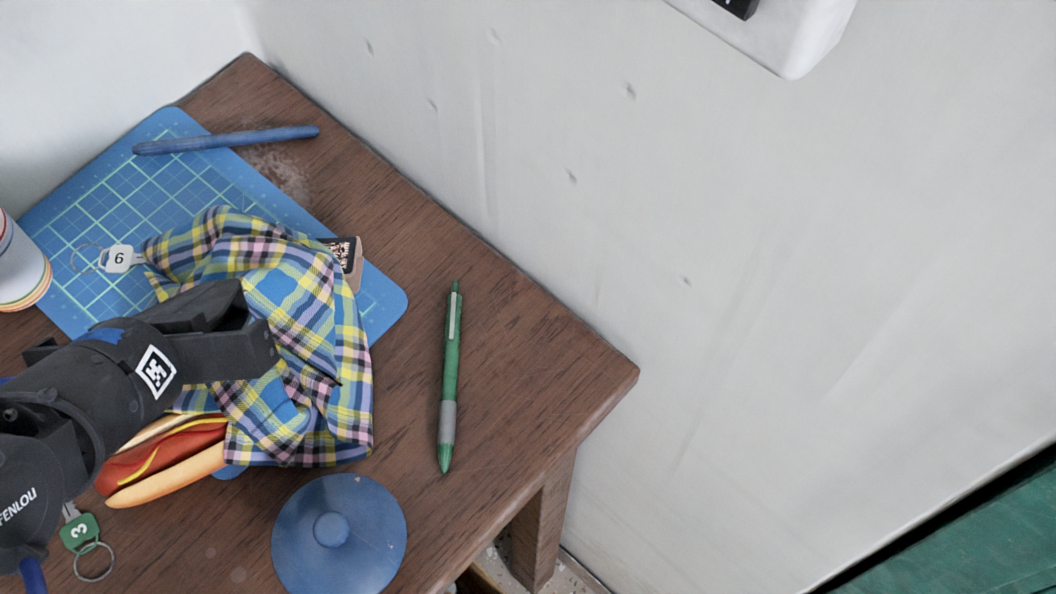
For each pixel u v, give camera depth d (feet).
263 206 2.304
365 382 2.073
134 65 2.292
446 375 2.083
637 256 1.864
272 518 1.981
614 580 4.104
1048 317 1.199
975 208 1.159
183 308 1.794
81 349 1.516
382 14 1.925
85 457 1.425
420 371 2.126
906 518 1.832
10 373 2.123
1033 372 1.290
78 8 2.071
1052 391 1.290
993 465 1.508
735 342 1.825
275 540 1.815
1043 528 1.513
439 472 2.024
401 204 2.318
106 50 2.200
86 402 1.439
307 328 2.026
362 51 2.121
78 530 1.962
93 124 2.310
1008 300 1.229
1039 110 1.000
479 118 1.937
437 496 2.002
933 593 1.957
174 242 2.166
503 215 2.190
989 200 1.135
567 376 2.121
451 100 1.972
